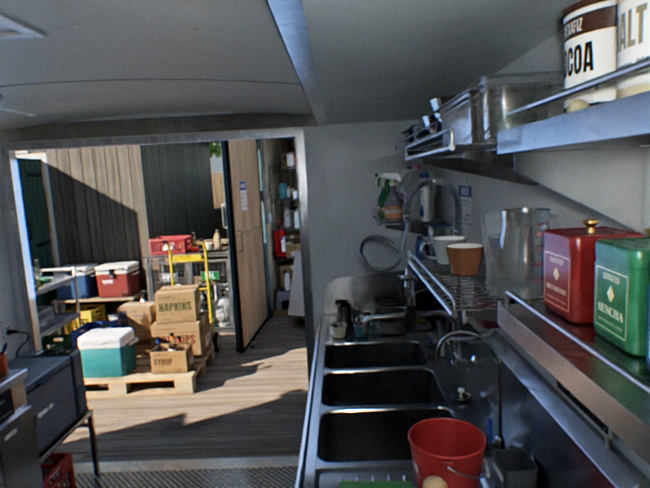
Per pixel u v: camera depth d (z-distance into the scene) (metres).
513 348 1.374
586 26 0.558
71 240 5.919
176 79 1.733
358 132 2.625
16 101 2.036
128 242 5.906
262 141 5.979
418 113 2.330
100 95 2.037
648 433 0.365
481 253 1.015
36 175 5.667
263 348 4.907
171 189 6.747
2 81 1.683
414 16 0.872
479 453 1.101
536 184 1.164
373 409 1.612
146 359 4.351
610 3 0.537
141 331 4.425
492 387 1.472
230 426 3.380
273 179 6.897
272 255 6.454
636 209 0.680
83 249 5.931
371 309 2.743
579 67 0.572
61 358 2.612
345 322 2.456
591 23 0.552
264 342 5.084
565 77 0.602
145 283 5.973
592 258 0.589
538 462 1.136
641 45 0.439
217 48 1.287
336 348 2.259
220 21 1.051
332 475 1.276
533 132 0.552
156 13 1.016
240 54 1.340
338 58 1.157
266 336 5.277
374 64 1.239
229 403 3.731
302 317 5.551
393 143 2.629
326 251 2.719
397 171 2.649
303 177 2.662
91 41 1.247
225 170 4.535
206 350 4.496
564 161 0.674
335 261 2.726
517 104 0.871
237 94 2.040
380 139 2.627
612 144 0.673
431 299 2.431
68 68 1.548
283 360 4.556
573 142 0.460
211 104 2.350
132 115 2.639
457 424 1.237
